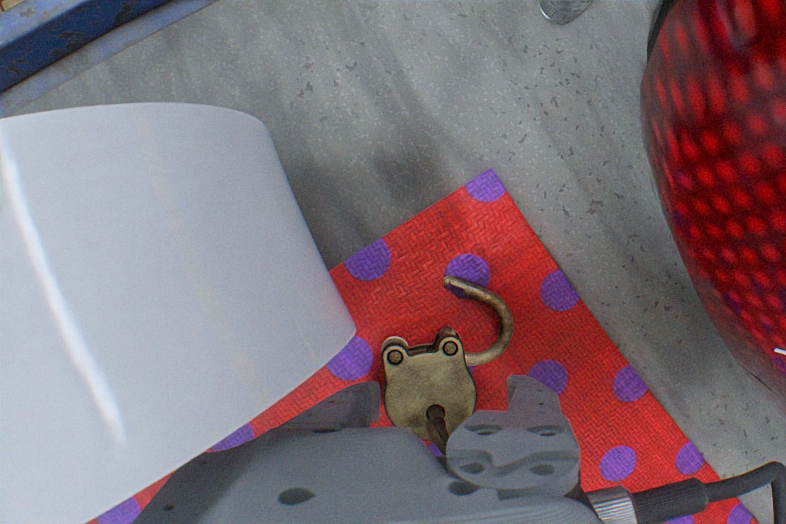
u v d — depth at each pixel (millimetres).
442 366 127
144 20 114
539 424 71
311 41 138
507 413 79
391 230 139
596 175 174
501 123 162
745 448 178
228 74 124
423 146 149
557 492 56
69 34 95
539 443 63
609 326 164
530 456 60
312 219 129
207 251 55
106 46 107
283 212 77
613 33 189
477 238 149
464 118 157
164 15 118
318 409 91
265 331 58
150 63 112
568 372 152
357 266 130
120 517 79
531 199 162
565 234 164
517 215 157
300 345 63
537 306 153
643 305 172
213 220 58
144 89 111
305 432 59
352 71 143
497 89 164
